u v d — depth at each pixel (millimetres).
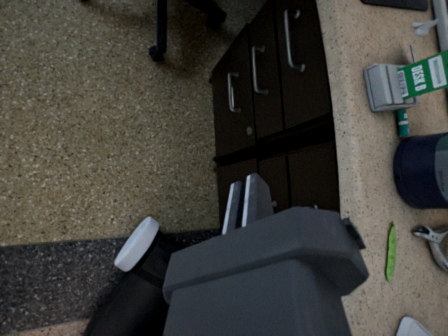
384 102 368
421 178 359
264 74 644
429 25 468
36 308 778
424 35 482
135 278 755
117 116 941
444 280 426
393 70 379
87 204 869
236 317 97
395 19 446
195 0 1013
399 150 396
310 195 493
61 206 835
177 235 988
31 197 803
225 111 897
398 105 385
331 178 441
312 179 487
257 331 88
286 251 99
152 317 763
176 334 111
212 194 1068
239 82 783
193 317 111
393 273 368
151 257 742
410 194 382
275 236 108
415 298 388
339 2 386
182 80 1065
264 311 91
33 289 780
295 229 103
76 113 883
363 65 394
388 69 375
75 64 898
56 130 852
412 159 372
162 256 755
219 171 967
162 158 996
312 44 477
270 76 618
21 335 755
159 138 999
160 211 971
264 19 637
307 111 496
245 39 737
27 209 795
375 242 363
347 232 109
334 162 434
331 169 441
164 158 999
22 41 836
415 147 377
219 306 106
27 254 783
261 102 662
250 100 718
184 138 1042
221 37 1168
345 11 389
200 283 122
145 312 757
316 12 465
